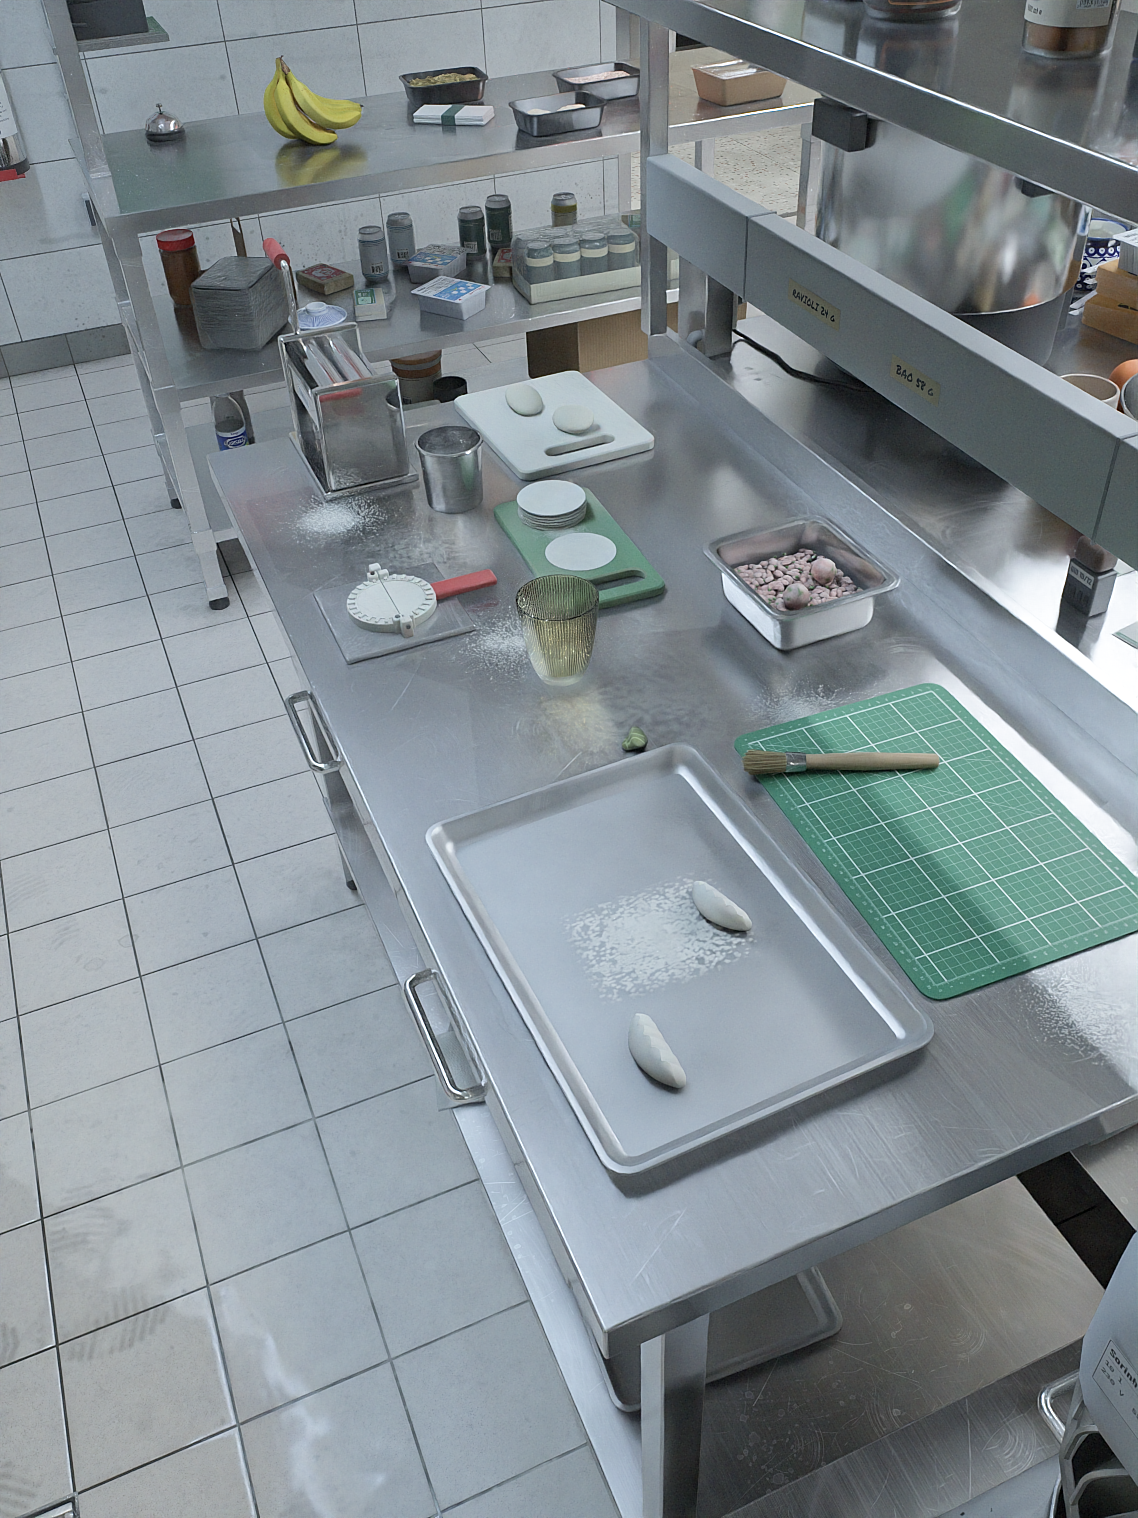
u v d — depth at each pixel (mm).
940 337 1264
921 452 1662
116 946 2243
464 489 1624
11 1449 1612
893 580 1376
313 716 2055
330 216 4192
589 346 3144
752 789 1229
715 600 1475
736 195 1599
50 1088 2022
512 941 1093
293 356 1733
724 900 1084
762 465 1713
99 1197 1877
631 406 1861
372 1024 2095
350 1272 1774
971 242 1592
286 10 3797
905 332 1314
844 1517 1049
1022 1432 1093
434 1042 1134
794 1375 1450
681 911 1112
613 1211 902
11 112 3560
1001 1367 1449
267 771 2585
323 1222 1832
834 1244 897
